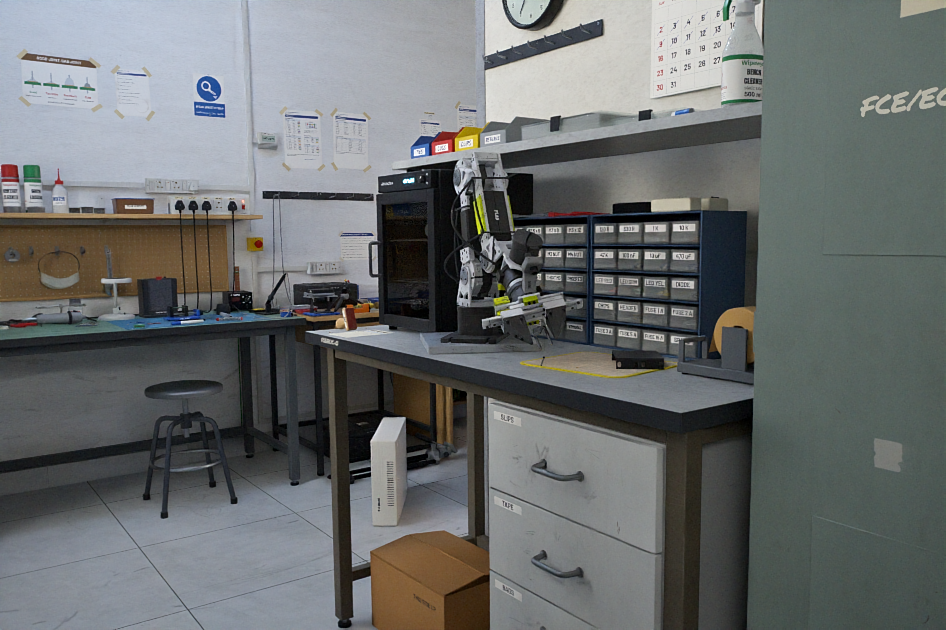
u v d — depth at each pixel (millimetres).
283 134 4091
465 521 3100
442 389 4136
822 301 1068
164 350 3835
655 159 1916
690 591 1228
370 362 2003
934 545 972
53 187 3501
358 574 2274
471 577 2040
